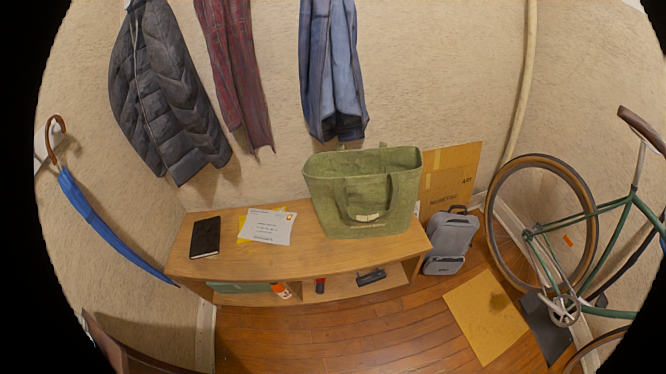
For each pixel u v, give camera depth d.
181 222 0.758
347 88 0.534
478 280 0.840
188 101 0.408
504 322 0.581
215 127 0.551
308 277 0.569
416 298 0.833
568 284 0.324
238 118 0.566
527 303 0.434
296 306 0.822
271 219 0.736
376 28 0.606
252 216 0.744
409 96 0.770
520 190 0.983
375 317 0.770
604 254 0.210
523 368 0.293
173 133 0.491
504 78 0.803
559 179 0.679
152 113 0.405
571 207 0.588
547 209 0.760
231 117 0.542
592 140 0.452
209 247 0.607
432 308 0.770
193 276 0.503
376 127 0.815
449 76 0.752
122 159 0.413
